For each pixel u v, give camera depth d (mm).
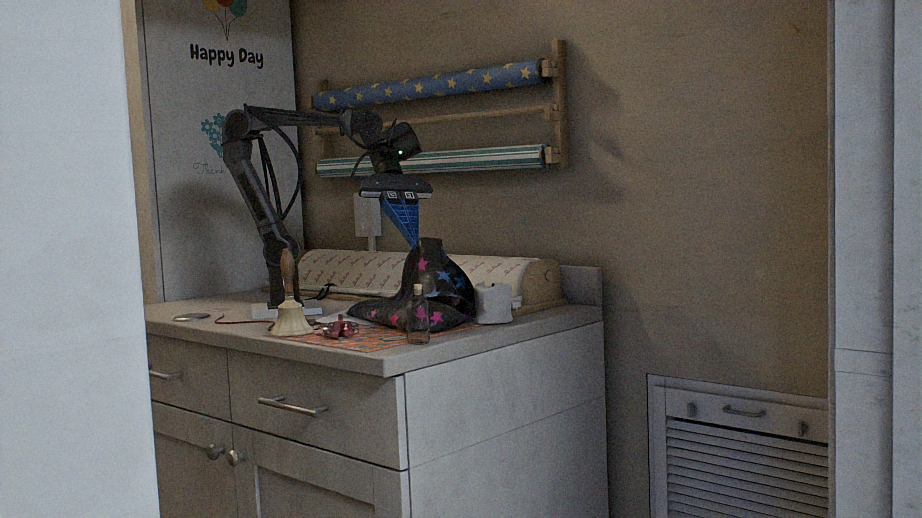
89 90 149
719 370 1707
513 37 1969
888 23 960
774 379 1633
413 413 1454
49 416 145
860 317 1011
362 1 2294
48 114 144
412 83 2107
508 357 1630
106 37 152
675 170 1729
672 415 1775
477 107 2062
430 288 1647
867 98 983
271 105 2438
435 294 1625
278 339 1607
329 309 1954
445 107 2131
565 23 1871
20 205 141
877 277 994
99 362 152
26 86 141
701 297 1718
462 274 1760
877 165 983
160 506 2038
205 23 2281
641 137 1773
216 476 1853
